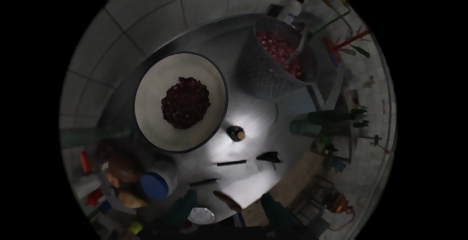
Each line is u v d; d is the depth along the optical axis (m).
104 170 0.199
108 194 0.176
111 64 0.101
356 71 0.373
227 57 0.297
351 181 0.799
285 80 0.162
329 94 0.371
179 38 0.204
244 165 0.305
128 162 0.199
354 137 0.520
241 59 0.226
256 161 0.312
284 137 0.329
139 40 0.125
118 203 0.182
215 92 0.241
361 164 0.560
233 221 0.627
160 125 0.229
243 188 0.306
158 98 0.235
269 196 0.098
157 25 0.125
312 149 1.410
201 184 0.277
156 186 0.170
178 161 0.274
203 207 0.271
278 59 0.206
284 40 0.210
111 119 0.213
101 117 0.155
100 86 0.105
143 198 0.243
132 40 0.107
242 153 0.304
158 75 0.206
